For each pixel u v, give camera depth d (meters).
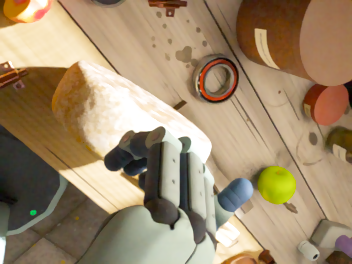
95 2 0.451
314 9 0.416
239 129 0.654
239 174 0.700
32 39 0.456
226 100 0.593
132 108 0.333
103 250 0.114
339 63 0.467
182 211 0.129
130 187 0.608
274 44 0.481
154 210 0.120
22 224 1.215
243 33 0.548
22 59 0.461
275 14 0.468
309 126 0.726
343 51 0.461
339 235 0.861
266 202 0.766
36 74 0.475
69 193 1.511
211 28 0.551
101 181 0.581
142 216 0.117
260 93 0.641
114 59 0.510
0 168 1.109
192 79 0.570
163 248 0.117
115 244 0.114
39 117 0.499
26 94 0.480
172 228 0.120
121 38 0.502
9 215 1.175
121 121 0.330
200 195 0.142
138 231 0.115
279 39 0.466
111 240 0.115
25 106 0.486
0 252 0.933
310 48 0.437
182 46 0.544
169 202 0.124
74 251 1.640
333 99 0.665
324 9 0.422
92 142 0.338
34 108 0.492
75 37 0.476
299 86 0.672
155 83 0.550
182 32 0.535
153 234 0.115
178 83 0.566
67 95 0.357
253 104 0.644
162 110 0.432
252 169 0.709
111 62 0.510
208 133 0.630
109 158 0.166
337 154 0.727
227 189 0.173
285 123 0.696
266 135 0.688
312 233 0.882
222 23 0.556
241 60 0.597
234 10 0.555
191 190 0.140
